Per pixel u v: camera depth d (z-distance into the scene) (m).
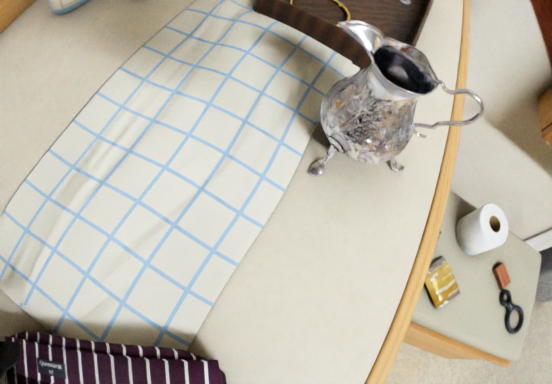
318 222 0.247
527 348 1.180
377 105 0.201
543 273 1.044
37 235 0.202
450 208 0.801
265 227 0.239
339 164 0.268
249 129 0.262
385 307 0.233
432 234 0.261
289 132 0.267
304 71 0.293
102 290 0.201
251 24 0.289
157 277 0.211
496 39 0.503
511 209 0.883
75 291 0.196
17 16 0.270
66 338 0.168
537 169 0.701
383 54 0.201
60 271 0.198
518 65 0.517
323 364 0.212
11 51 0.254
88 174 0.226
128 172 0.233
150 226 0.223
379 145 0.220
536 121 0.595
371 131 0.214
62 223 0.210
